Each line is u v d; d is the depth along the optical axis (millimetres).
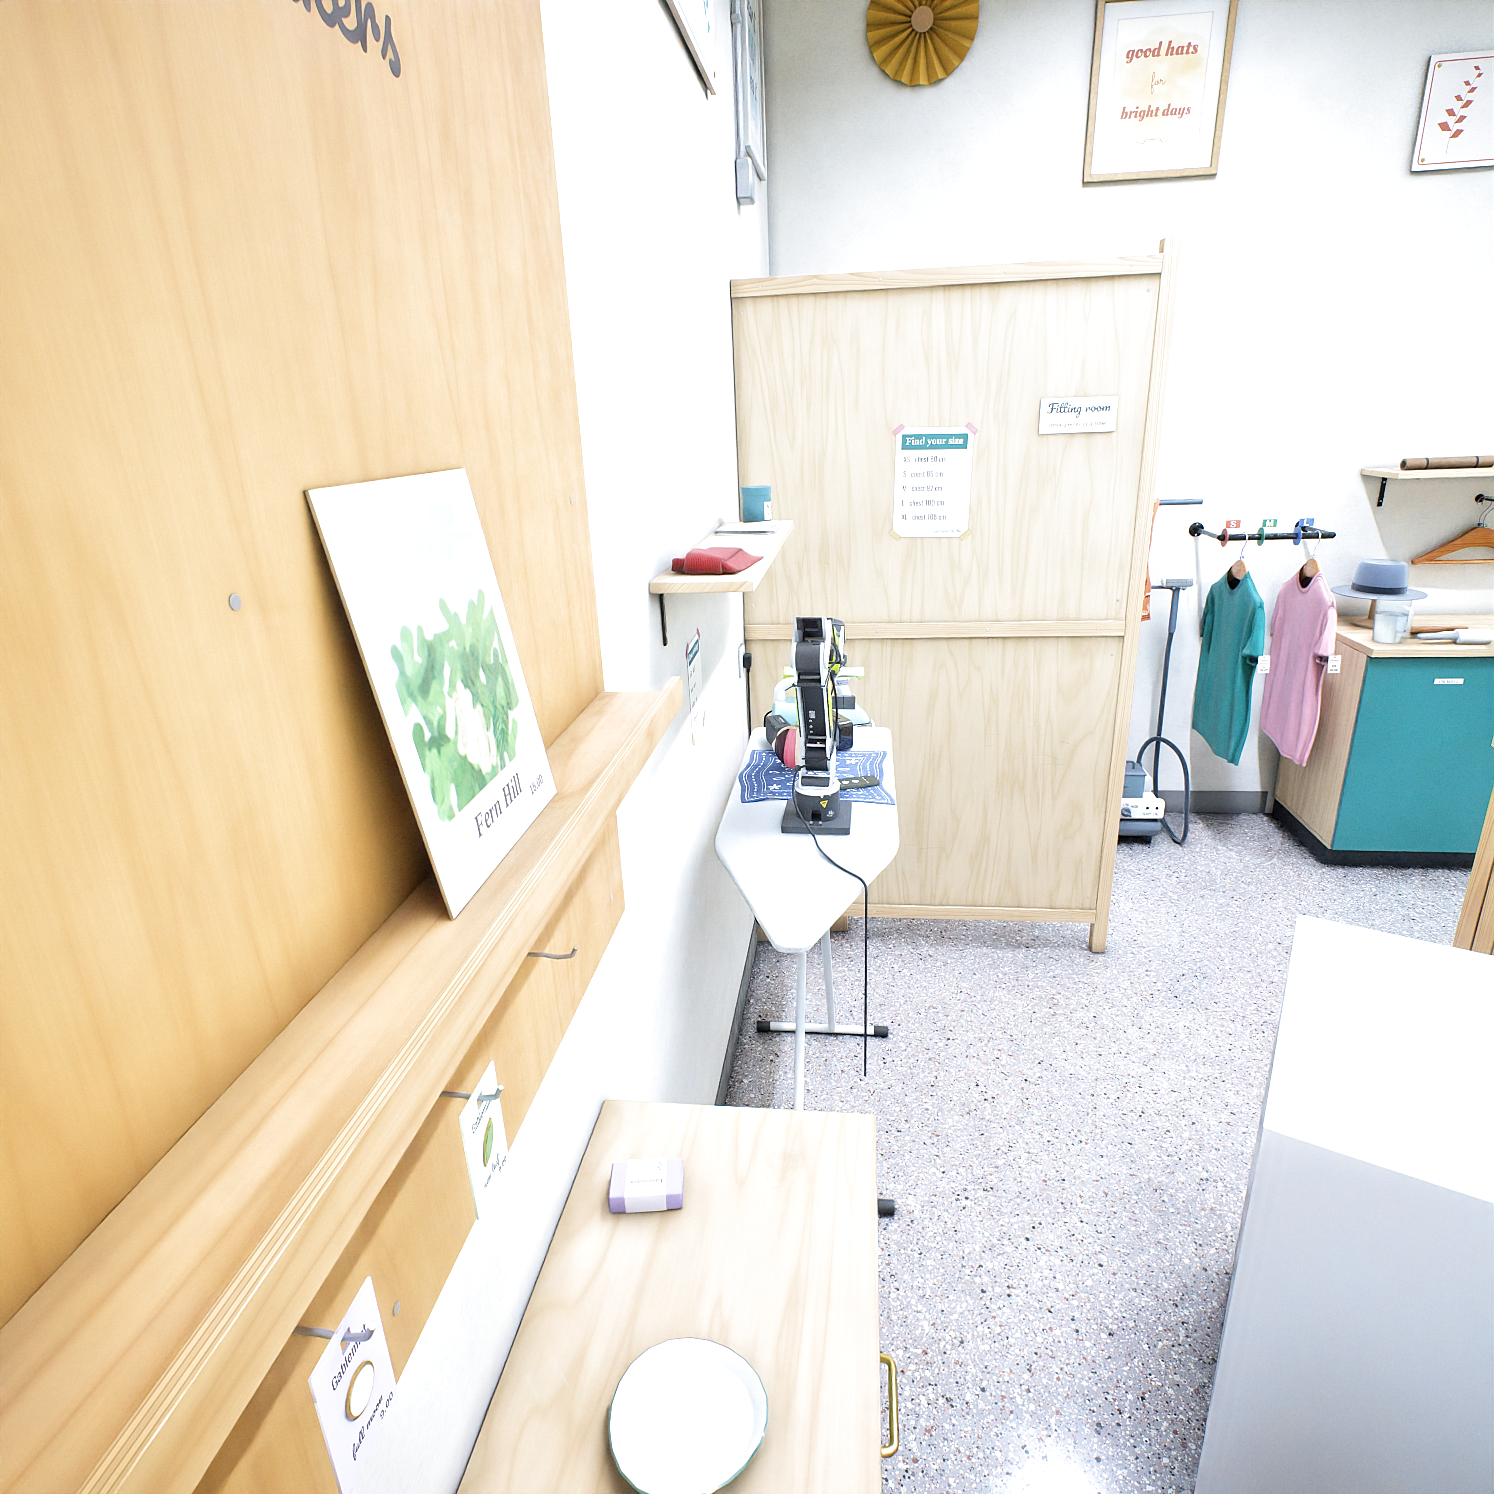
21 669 334
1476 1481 1131
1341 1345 1174
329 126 524
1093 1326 1787
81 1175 361
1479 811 3311
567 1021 955
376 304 575
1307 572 3381
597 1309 984
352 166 548
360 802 560
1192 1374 1692
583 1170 1167
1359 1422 1193
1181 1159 2171
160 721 400
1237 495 3542
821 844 1845
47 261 344
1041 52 3143
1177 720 3865
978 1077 2463
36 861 340
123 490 380
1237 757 3410
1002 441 2512
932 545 2628
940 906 3010
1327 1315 1172
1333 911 3182
